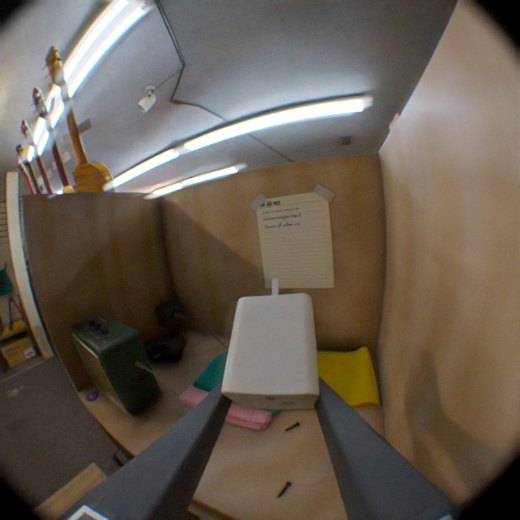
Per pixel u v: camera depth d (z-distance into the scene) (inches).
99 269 14.56
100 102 35.76
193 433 2.21
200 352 17.85
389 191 10.72
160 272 21.16
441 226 4.68
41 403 32.89
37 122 29.72
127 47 22.07
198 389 12.20
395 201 9.71
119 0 10.65
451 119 2.89
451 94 2.47
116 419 9.11
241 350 4.00
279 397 3.32
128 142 64.70
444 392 3.26
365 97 47.03
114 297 15.76
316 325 16.19
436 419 3.11
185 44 25.93
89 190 22.42
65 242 11.74
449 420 2.51
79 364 11.55
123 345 9.99
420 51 21.11
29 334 62.22
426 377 4.65
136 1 12.05
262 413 10.12
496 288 2.10
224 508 4.40
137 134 60.56
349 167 12.92
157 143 72.97
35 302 61.80
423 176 5.55
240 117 62.93
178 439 2.02
